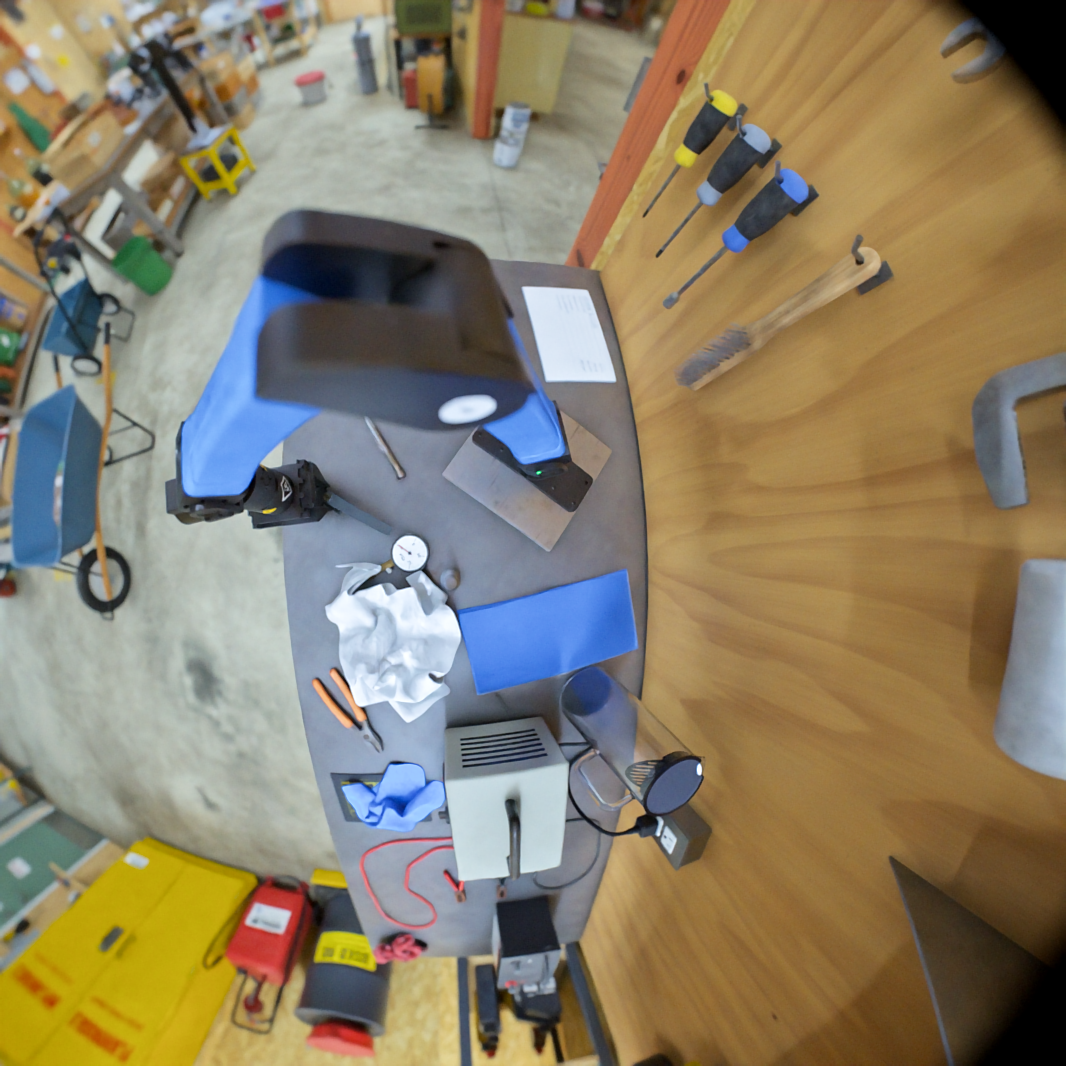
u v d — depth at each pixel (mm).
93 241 1415
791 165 88
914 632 91
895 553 112
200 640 1415
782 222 130
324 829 1415
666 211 271
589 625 512
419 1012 748
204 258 1415
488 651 512
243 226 1415
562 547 515
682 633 410
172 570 1415
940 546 75
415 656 481
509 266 515
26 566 795
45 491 964
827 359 147
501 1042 553
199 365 1415
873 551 132
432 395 128
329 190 1415
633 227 354
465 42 852
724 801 259
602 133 1415
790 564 224
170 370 1415
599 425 515
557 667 512
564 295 509
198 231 1415
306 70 1415
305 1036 523
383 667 463
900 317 72
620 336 499
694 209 201
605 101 1415
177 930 769
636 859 408
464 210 1415
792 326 172
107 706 1415
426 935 515
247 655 1415
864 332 104
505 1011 732
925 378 69
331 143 1415
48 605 1415
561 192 1415
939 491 74
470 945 515
